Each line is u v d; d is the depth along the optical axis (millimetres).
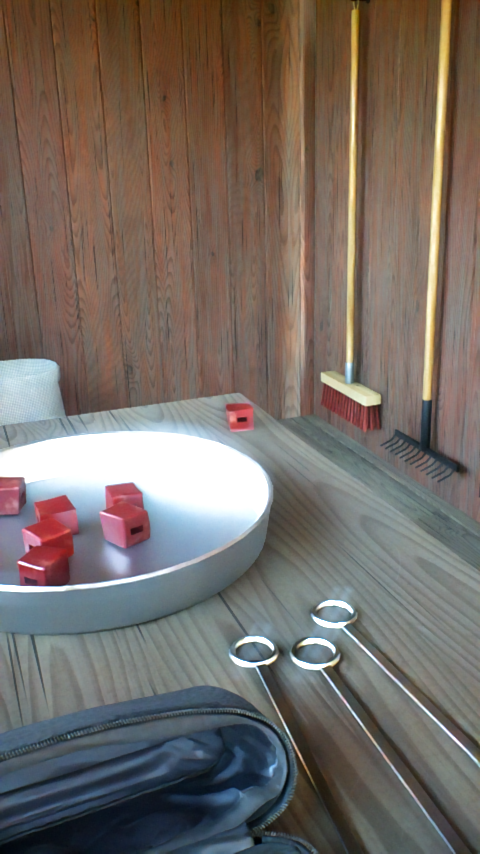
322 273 3026
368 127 2574
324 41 2761
